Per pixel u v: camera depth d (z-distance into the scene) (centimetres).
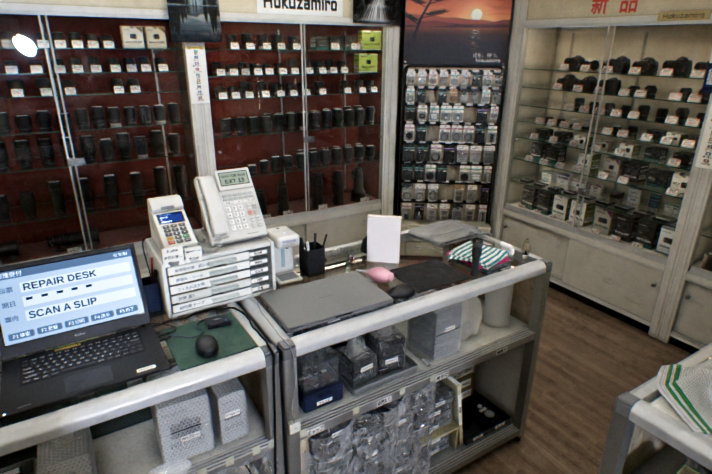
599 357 293.7
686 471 126.5
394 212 479.5
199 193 160.2
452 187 407.7
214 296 159.3
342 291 166.7
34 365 128.2
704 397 114.7
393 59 371.6
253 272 164.2
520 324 213.4
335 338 148.5
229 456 144.0
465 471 214.0
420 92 370.4
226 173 165.7
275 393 142.7
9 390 119.0
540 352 297.8
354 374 171.0
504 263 191.6
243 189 167.3
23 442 108.9
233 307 159.1
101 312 142.0
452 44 368.0
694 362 135.1
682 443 109.9
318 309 155.2
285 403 146.5
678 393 120.9
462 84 378.1
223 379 131.7
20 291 133.4
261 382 152.5
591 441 231.1
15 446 108.3
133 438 149.6
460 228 227.0
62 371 125.7
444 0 357.7
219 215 156.6
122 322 144.3
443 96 370.5
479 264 185.6
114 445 147.0
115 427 153.1
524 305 212.9
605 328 324.1
